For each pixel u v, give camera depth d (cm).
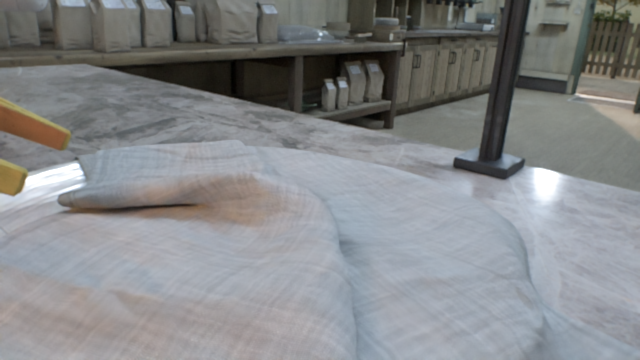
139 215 23.9
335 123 69.9
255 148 38.4
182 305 15.7
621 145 418.9
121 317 15.8
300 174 33.4
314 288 15.8
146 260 18.6
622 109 597.1
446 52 526.1
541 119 511.5
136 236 21.2
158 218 23.6
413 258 21.8
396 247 23.2
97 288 17.2
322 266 17.3
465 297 18.8
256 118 70.5
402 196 31.2
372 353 15.5
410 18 519.2
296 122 69.3
